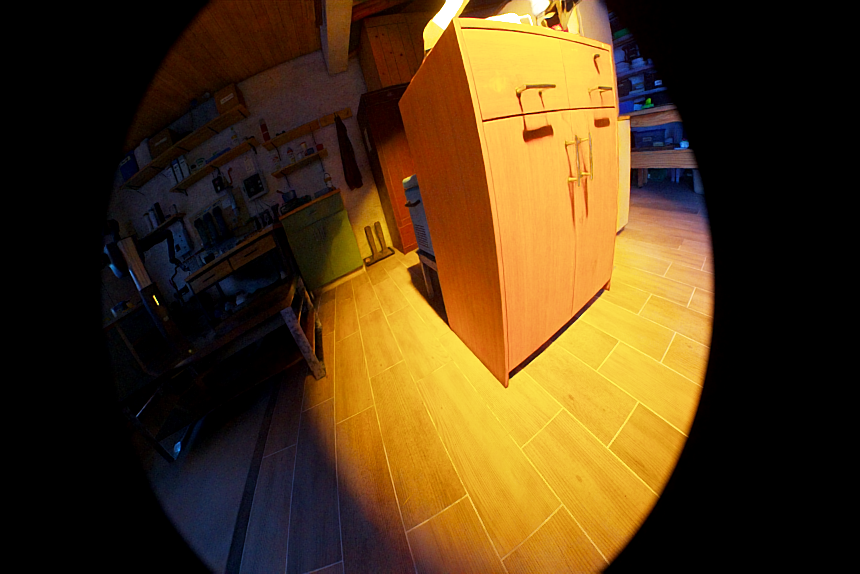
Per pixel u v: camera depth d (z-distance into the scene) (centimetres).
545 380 64.4
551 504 36.7
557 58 41.5
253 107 188.8
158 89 111.4
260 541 44.8
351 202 259.2
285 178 224.6
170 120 151.9
